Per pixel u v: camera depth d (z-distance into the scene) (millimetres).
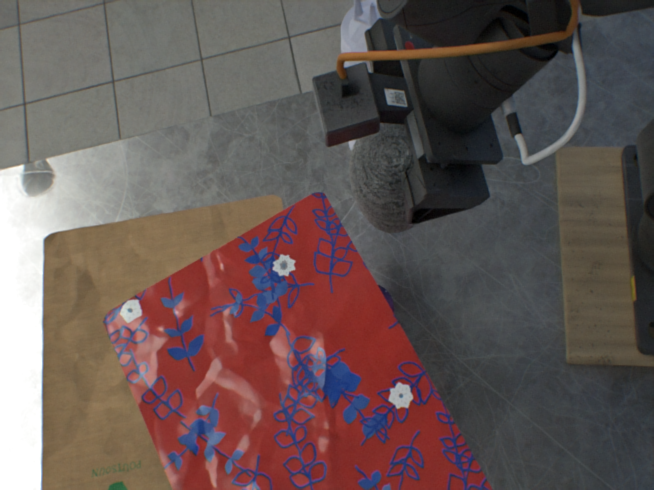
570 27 682
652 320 920
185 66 2258
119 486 915
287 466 909
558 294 964
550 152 722
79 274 1014
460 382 935
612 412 912
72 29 2329
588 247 967
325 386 939
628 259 959
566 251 968
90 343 980
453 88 745
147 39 2299
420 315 967
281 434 922
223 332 969
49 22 2344
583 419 911
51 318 995
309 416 927
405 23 684
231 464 914
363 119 744
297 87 2209
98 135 2198
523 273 977
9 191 1064
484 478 895
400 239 1003
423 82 766
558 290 966
